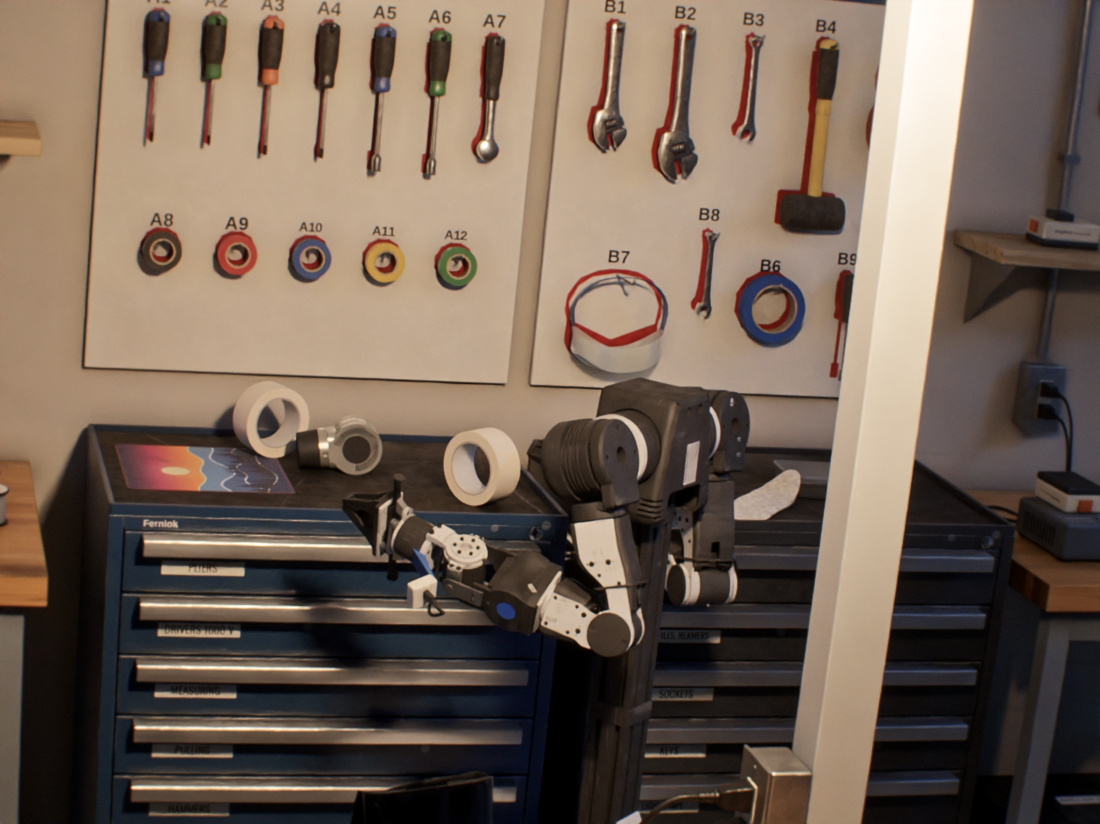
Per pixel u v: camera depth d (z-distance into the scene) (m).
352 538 3.374
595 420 2.949
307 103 3.670
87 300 3.674
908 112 2.097
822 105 3.851
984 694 3.713
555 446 2.942
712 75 3.830
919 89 2.094
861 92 3.905
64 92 3.584
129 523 3.282
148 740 3.333
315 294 3.750
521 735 3.482
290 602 3.357
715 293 3.926
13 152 3.366
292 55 3.645
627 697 3.139
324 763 3.448
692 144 3.808
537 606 2.949
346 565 3.381
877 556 2.199
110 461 3.525
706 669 3.543
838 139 3.915
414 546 3.021
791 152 3.899
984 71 3.973
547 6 3.749
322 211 3.719
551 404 3.918
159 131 3.620
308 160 3.693
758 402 4.015
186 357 3.720
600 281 3.809
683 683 3.530
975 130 3.995
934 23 2.082
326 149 3.696
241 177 3.672
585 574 3.573
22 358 3.669
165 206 3.652
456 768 3.505
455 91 3.727
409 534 3.026
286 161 3.684
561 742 3.666
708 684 3.541
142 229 3.651
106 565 3.290
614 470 2.928
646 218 3.862
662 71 3.807
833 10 3.857
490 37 3.689
